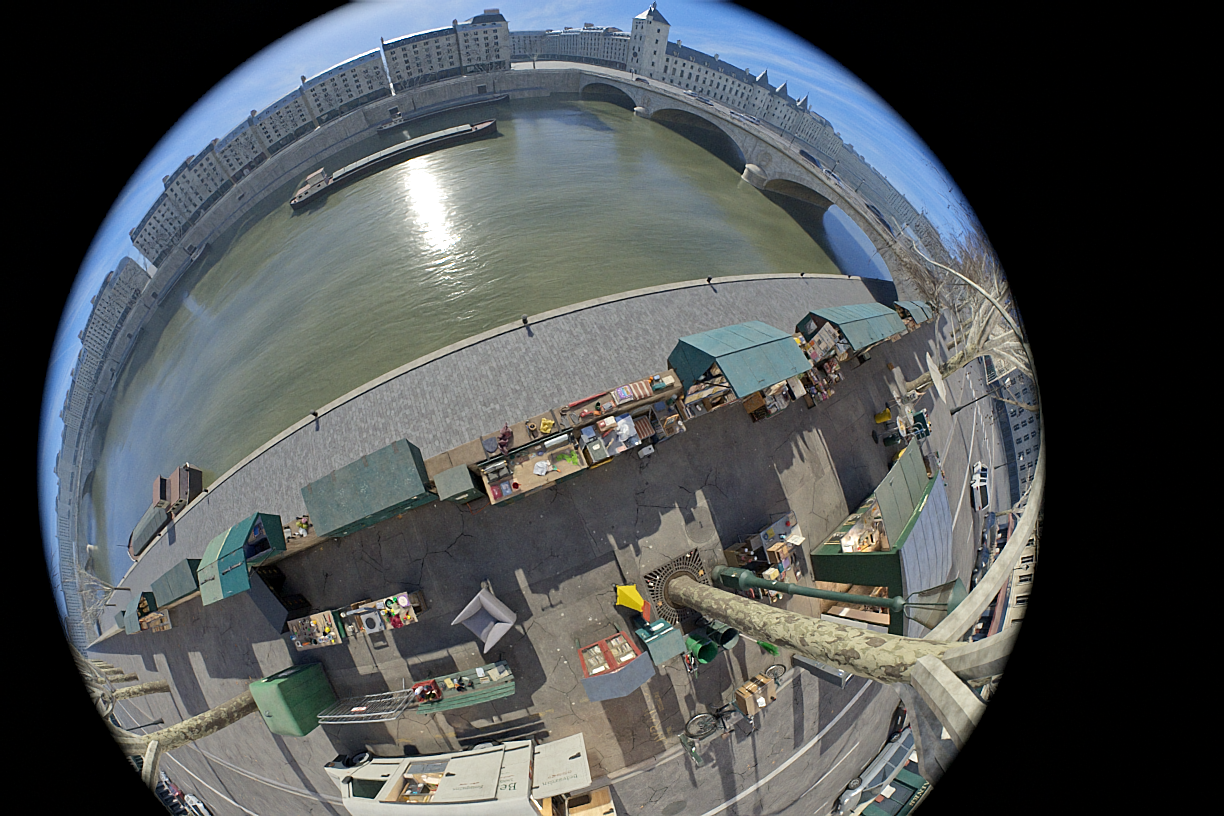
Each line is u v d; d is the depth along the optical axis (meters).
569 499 5.085
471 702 3.694
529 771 2.988
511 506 5.072
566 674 4.466
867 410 5.451
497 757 3.431
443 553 4.917
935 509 2.345
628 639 3.751
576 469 4.372
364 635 4.586
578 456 4.410
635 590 4.437
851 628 1.289
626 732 4.165
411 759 3.629
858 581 3.374
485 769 3.146
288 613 3.962
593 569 4.842
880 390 5.617
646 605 3.617
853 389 5.579
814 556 4.607
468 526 5.009
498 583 4.812
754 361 3.478
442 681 4.058
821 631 1.534
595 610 4.699
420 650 4.554
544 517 5.029
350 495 3.777
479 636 4.199
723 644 4.002
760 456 5.199
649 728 4.163
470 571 4.854
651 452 4.992
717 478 5.122
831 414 5.404
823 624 1.590
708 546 4.873
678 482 5.118
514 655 4.550
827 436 5.284
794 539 4.002
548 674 4.470
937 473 2.552
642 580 4.785
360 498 3.792
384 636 4.594
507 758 3.408
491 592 4.781
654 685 4.369
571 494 5.101
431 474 4.292
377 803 2.266
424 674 4.454
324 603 4.693
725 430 5.313
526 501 5.086
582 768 2.877
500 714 4.298
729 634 4.086
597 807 2.960
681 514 5.002
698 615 4.621
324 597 4.719
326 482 3.736
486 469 3.998
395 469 3.826
